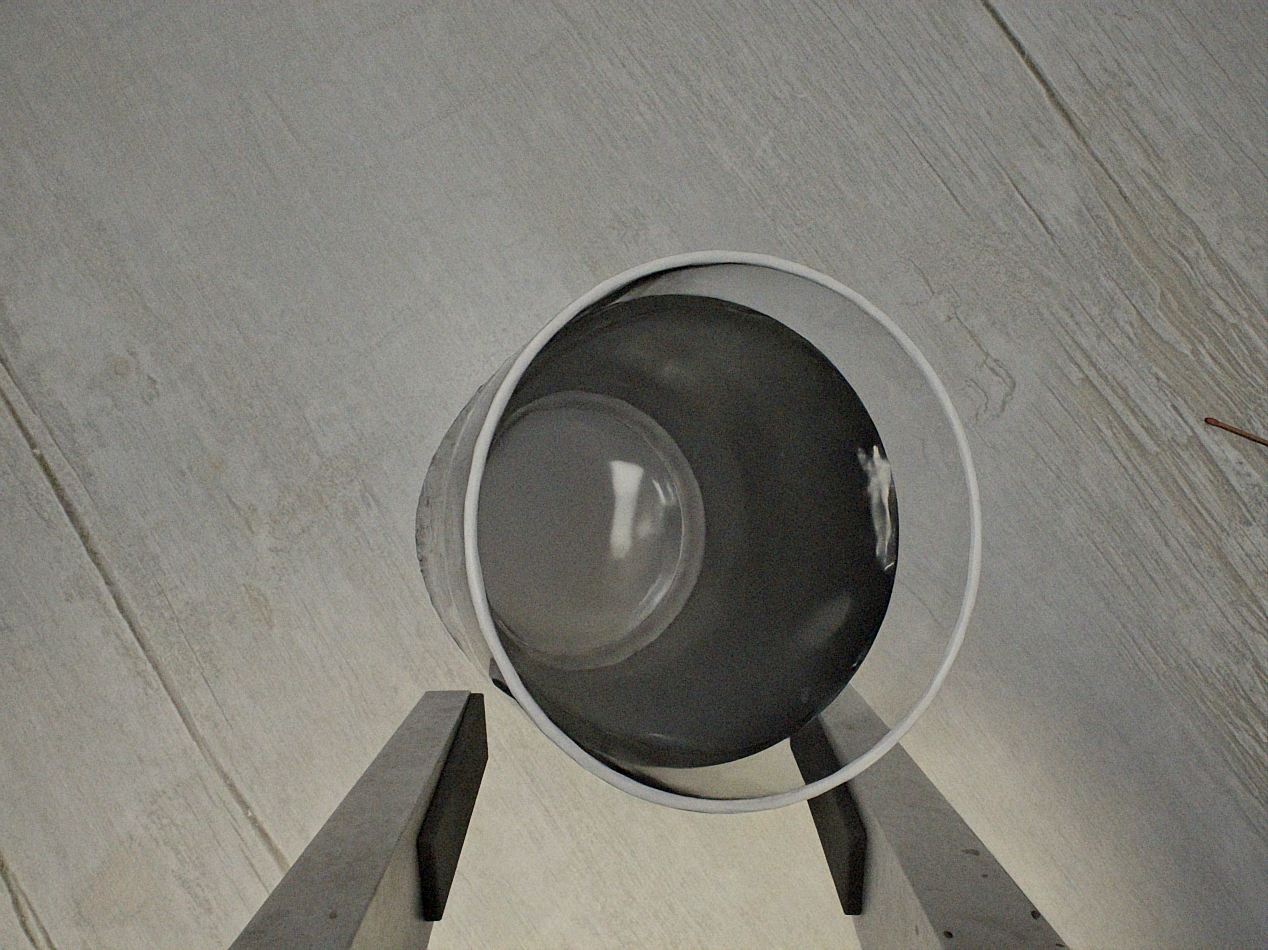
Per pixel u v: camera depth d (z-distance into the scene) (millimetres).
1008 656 351
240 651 343
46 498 349
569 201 373
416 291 366
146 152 371
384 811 88
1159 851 342
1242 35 393
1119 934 337
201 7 381
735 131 380
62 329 359
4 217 366
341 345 362
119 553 347
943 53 388
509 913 332
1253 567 359
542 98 380
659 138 378
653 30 386
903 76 386
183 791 335
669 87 382
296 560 349
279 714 340
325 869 79
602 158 376
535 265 369
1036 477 362
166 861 331
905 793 90
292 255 367
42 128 372
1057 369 368
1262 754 348
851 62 386
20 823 332
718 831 338
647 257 371
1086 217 379
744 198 376
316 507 352
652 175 376
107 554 347
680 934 333
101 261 364
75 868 330
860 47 387
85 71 376
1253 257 378
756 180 377
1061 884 339
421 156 374
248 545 349
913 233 375
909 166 380
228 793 335
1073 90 387
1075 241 377
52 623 343
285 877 78
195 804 335
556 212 372
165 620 344
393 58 380
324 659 344
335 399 358
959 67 387
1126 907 338
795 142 380
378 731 340
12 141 370
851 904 91
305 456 355
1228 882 341
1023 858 340
